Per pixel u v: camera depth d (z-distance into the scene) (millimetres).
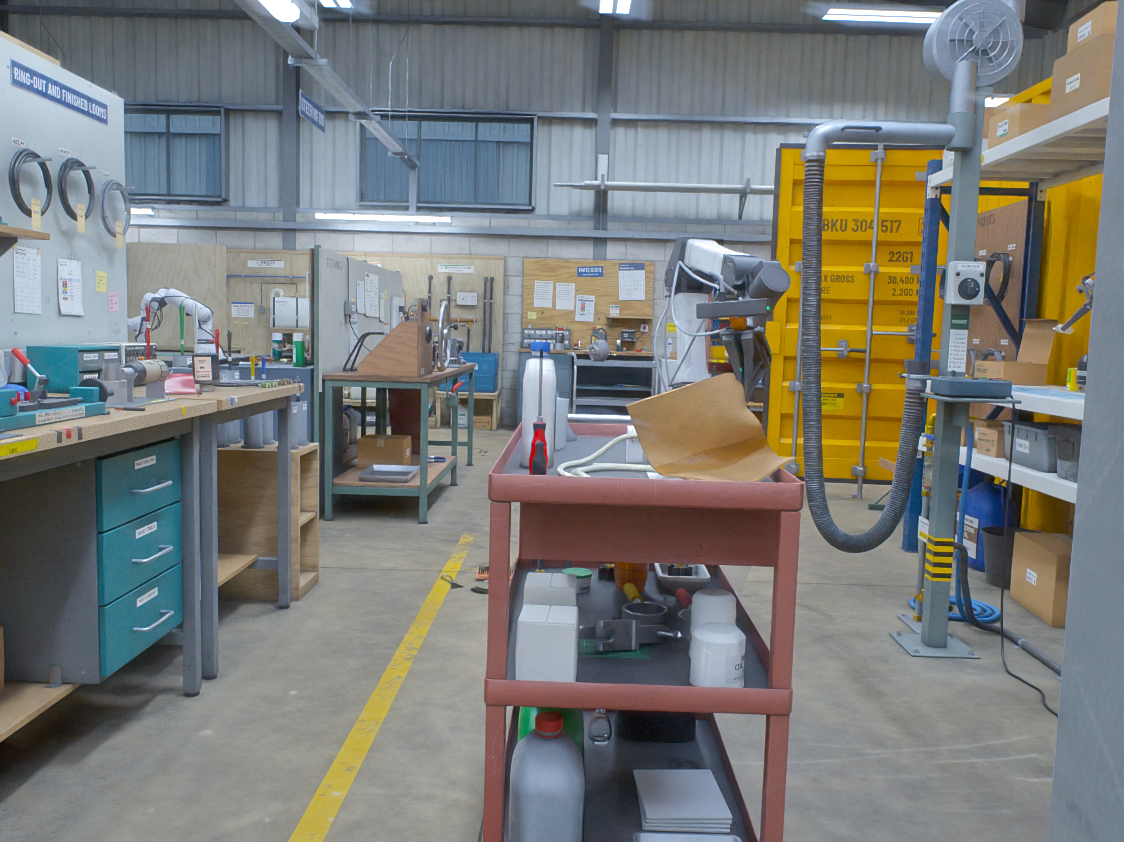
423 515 5416
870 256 6414
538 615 1579
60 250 3210
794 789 2367
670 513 1602
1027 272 4928
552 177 10893
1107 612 206
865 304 6447
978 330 5632
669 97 10792
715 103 10805
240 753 2477
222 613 3656
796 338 6479
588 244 10780
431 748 2539
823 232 6395
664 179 10872
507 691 1508
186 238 10856
